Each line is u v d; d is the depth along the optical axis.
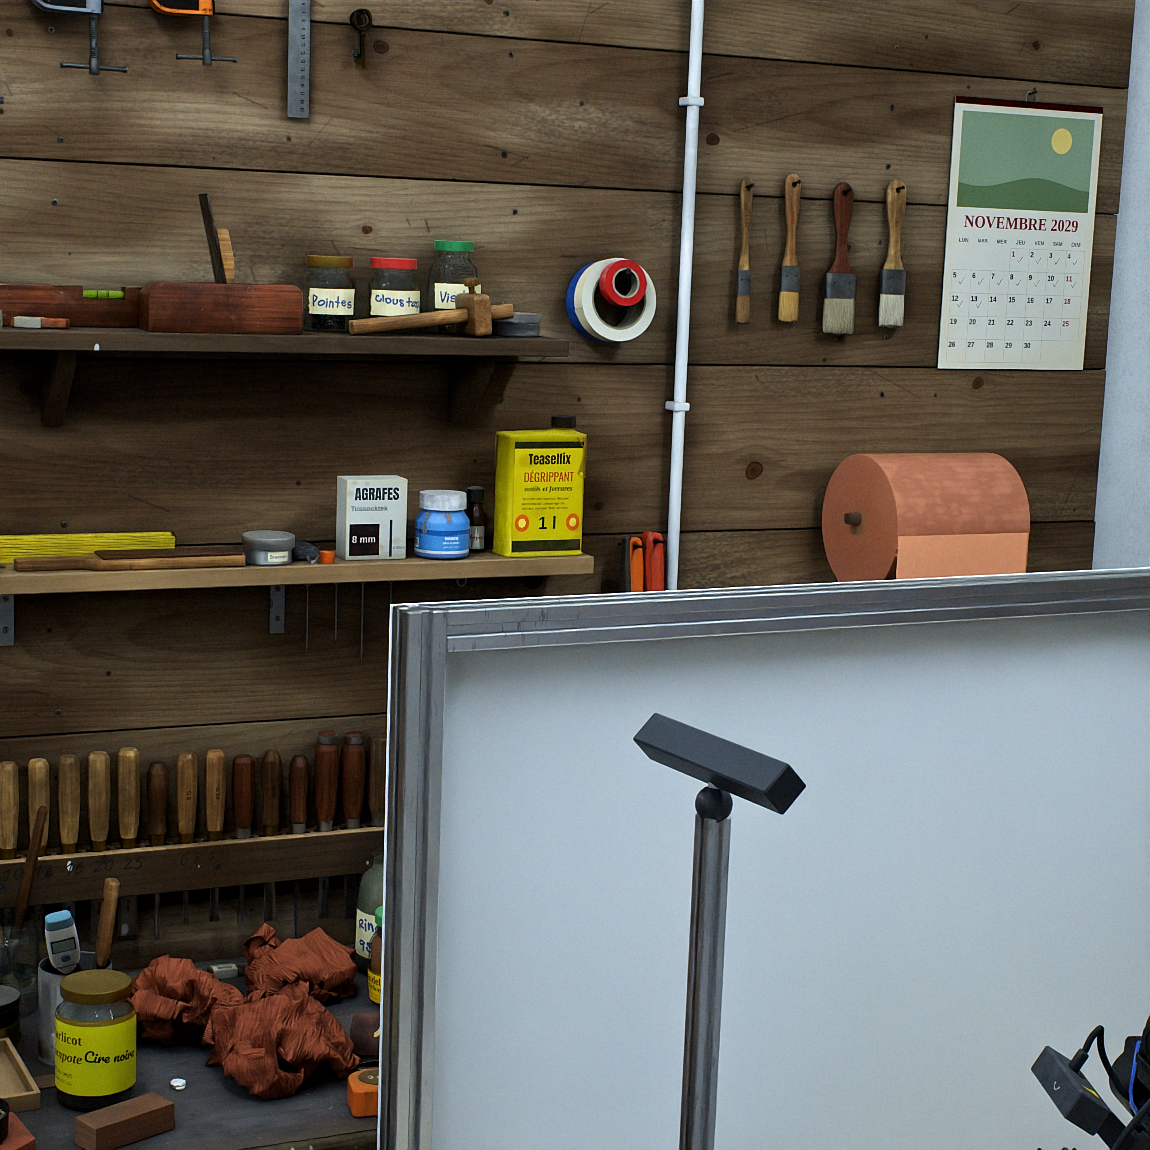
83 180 2.535
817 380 3.017
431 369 2.764
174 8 2.511
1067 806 2.370
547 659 2.029
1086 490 3.255
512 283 2.793
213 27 2.570
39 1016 2.392
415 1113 2.008
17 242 2.514
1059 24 3.093
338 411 2.719
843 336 3.024
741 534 3.006
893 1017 2.302
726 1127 2.221
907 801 2.262
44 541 2.549
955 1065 2.356
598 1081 2.137
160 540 2.606
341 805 2.812
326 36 2.632
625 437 2.901
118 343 2.439
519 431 2.749
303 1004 2.378
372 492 2.653
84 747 2.650
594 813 2.082
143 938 2.724
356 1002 2.619
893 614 2.163
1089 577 2.279
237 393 2.658
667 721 1.550
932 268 3.069
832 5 2.928
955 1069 2.356
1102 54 3.134
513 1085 2.090
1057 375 3.195
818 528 3.068
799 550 3.052
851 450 3.061
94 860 2.630
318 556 2.624
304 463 2.711
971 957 2.340
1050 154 3.118
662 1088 2.175
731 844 2.165
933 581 2.212
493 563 2.710
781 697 2.163
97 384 2.581
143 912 2.718
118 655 2.649
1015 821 2.337
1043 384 3.187
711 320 2.929
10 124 2.488
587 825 2.081
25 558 2.488
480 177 2.749
